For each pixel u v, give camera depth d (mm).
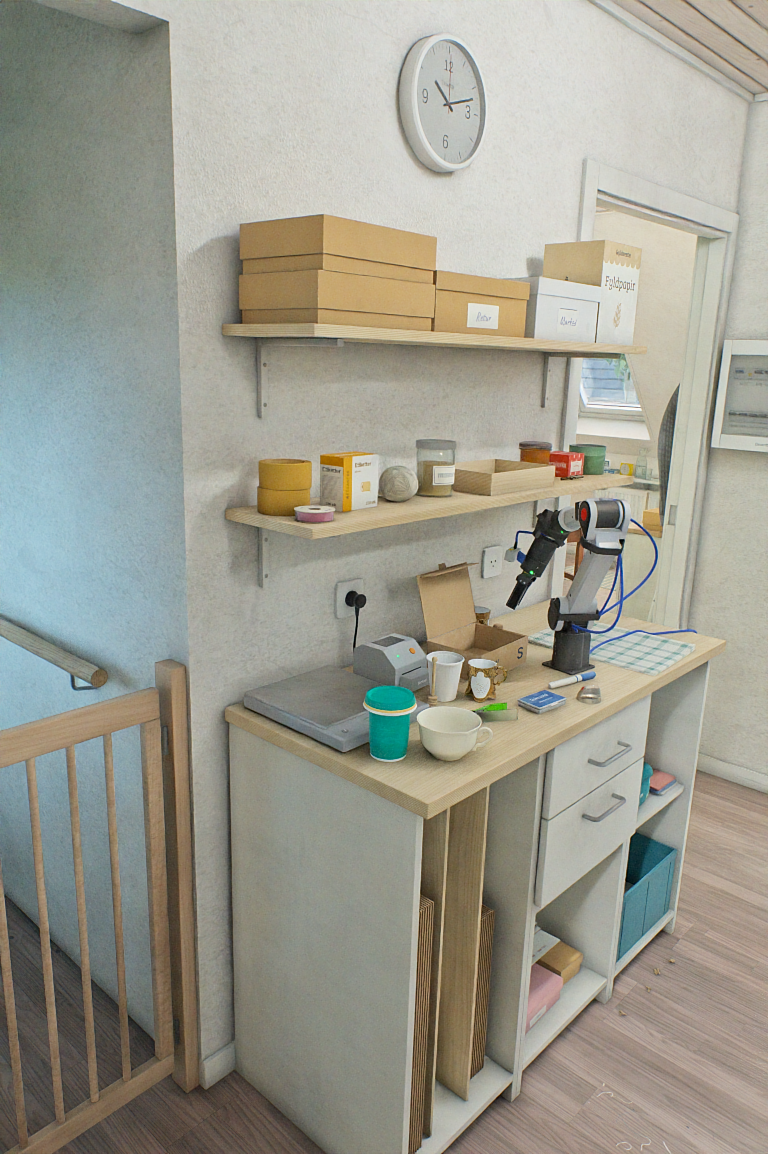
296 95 1570
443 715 1580
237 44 1461
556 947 2198
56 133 1648
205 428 1567
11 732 1438
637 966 2334
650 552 3992
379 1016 1560
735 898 2647
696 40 2465
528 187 2130
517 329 1844
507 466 2155
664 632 2270
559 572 2591
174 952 1814
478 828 1640
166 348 1522
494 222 2060
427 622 1955
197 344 1520
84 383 1736
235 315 1567
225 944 1870
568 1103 1894
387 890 1485
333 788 1538
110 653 1855
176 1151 1751
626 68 2345
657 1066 2002
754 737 3315
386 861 1474
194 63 1410
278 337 1577
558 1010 2059
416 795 1391
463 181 1950
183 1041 1856
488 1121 1843
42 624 2063
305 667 1883
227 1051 1925
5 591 2179
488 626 2078
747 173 2989
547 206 2204
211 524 1620
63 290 1730
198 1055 1894
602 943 2163
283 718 1629
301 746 1565
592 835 1881
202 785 1732
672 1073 1983
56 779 2161
